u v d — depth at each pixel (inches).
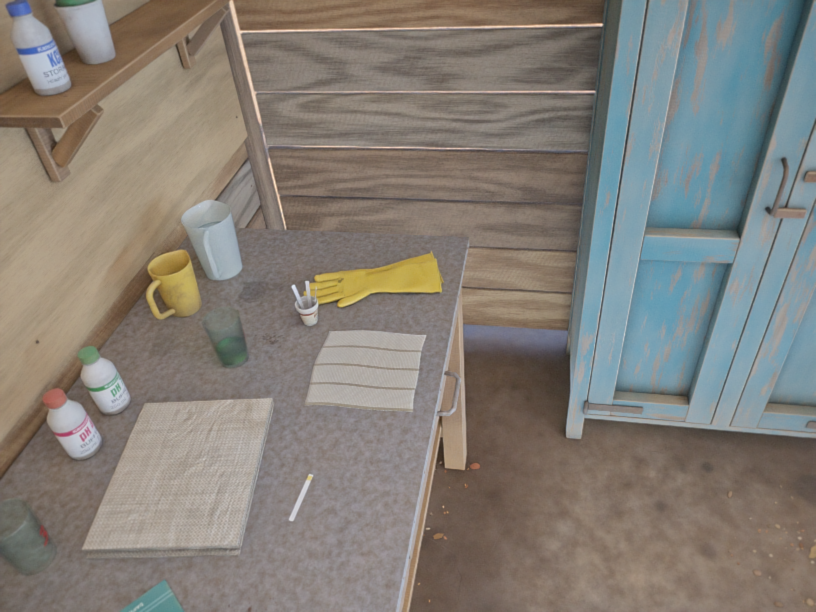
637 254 61.84
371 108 75.84
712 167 56.75
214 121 70.54
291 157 82.07
